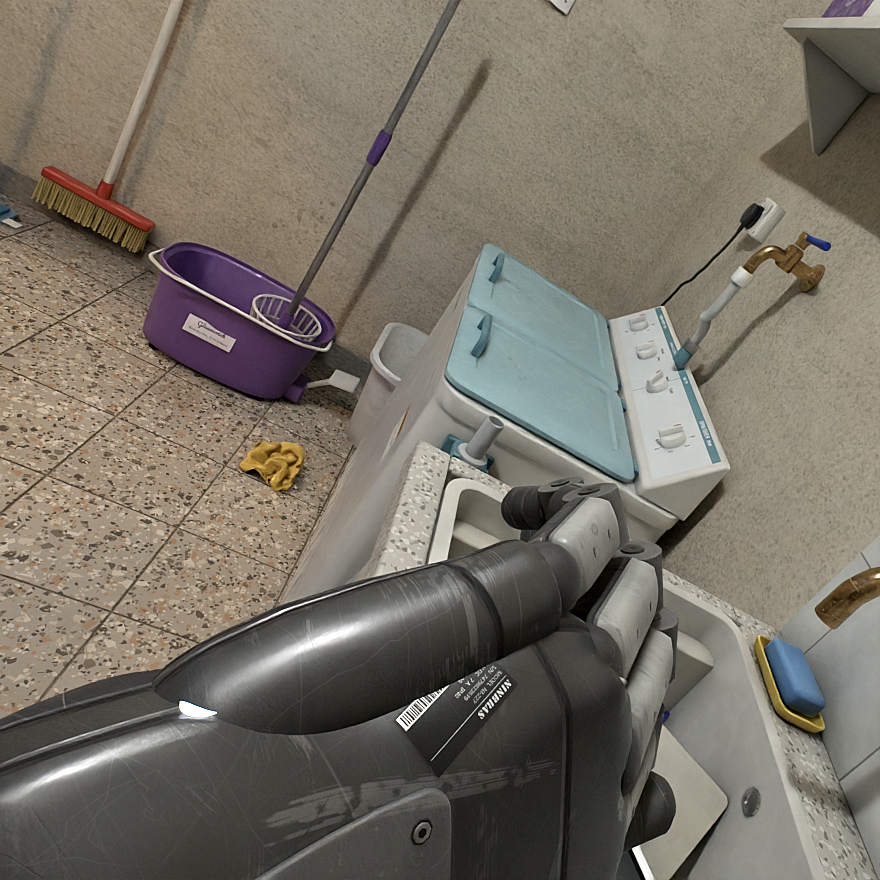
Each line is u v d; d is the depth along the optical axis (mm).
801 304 1356
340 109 2114
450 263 2332
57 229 2184
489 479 809
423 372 1484
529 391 1230
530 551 134
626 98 2138
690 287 1909
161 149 2145
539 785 125
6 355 1715
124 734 96
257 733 102
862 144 1486
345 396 2375
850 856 687
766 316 1452
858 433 1028
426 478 739
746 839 707
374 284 2351
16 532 1405
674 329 1851
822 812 710
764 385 1318
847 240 1335
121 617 1387
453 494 738
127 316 2056
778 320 1400
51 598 1346
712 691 851
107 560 1459
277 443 1954
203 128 2123
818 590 937
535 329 1493
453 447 1114
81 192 2128
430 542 673
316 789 103
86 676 1279
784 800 691
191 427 1863
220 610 1511
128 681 107
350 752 108
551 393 1281
